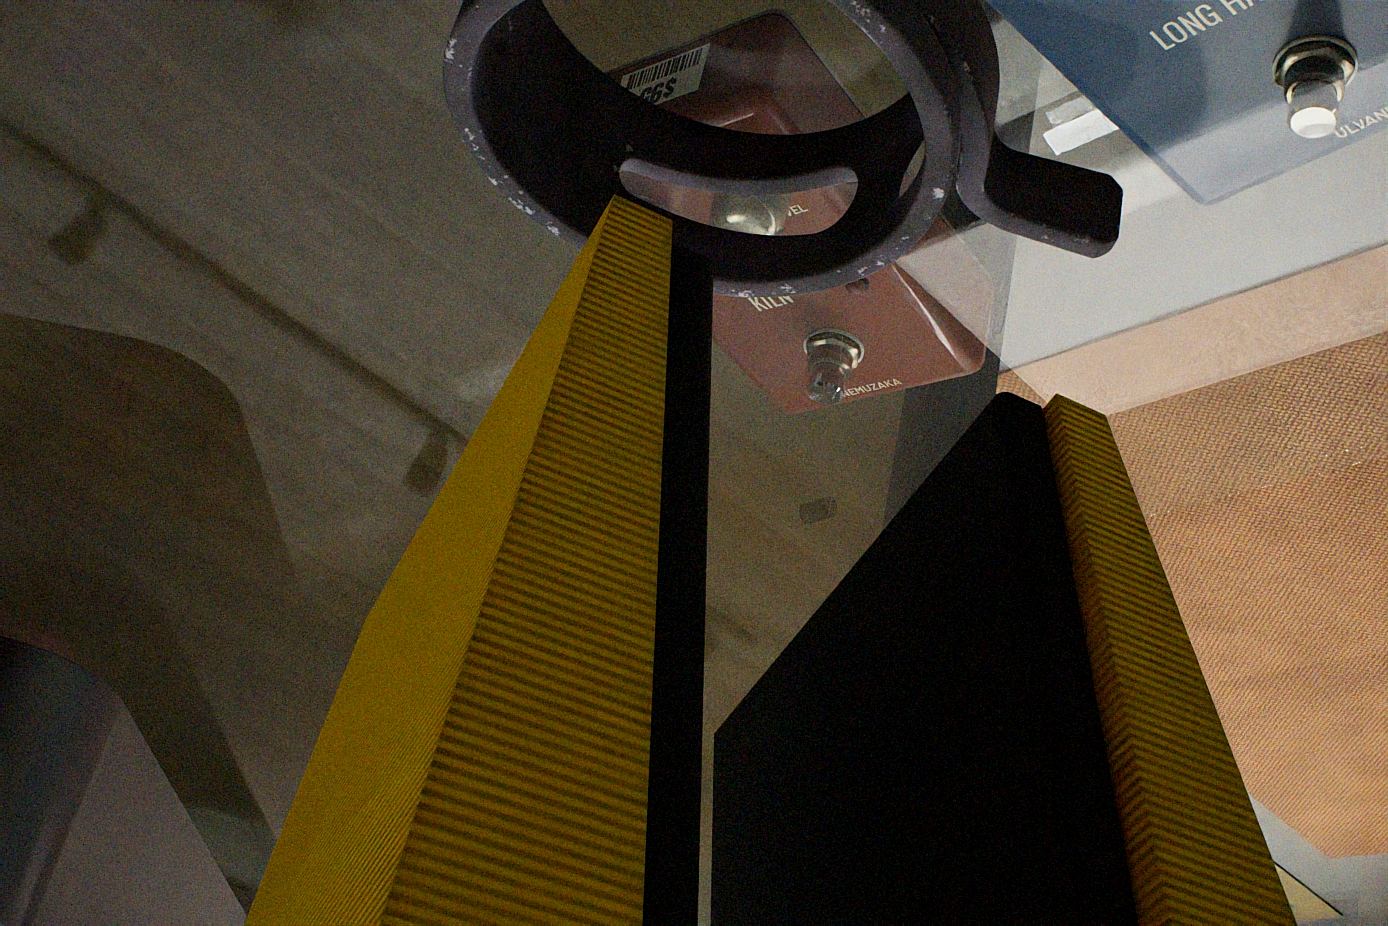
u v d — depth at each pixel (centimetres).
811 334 49.0
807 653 7.0
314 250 54.9
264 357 52.6
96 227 49.6
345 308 55.3
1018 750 5.3
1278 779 233.1
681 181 11.2
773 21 43.4
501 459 5.3
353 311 55.5
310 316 54.2
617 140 11.0
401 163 58.4
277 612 50.8
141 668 47.4
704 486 5.1
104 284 49.3
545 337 5.8
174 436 49.8
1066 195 10.4
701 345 5.6
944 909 5.4
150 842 22.2
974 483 6.2
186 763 47.6
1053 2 37.4
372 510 54.1
